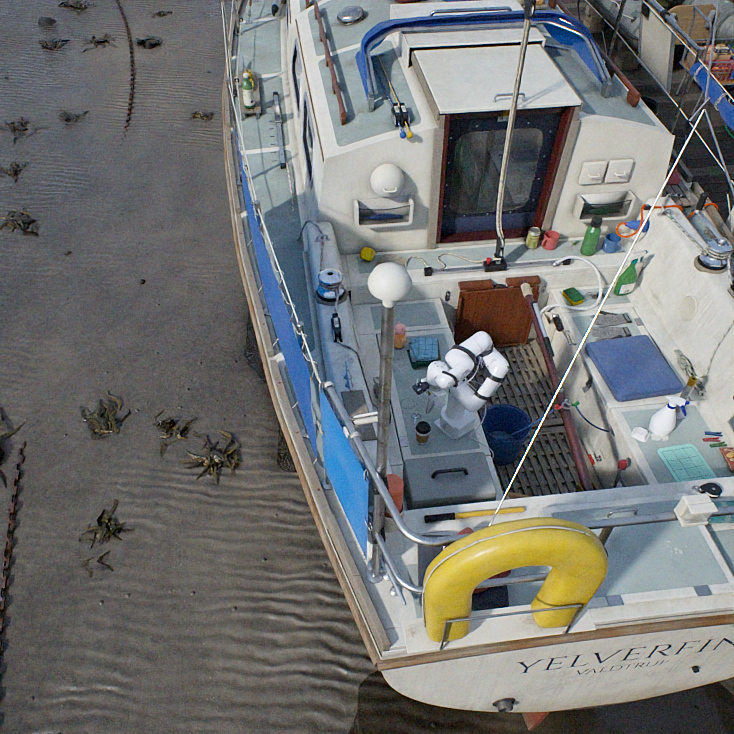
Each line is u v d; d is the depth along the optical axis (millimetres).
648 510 2511
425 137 3317
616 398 3208
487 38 3730
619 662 2588
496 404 3376
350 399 2729
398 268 1427
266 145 4462
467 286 3623
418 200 3571
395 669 2339
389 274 1415
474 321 3810
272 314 3167
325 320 3061
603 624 2297
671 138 3518
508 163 3561
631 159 3561
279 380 3034
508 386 3819
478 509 2556
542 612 2007
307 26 4397
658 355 3362
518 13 3748
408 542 2458
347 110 3570
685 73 7492
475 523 2515
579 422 3560
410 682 2452
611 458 3233
